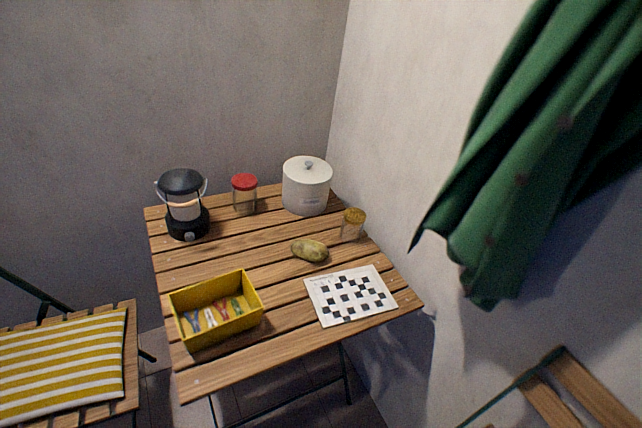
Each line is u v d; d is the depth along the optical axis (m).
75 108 0.816
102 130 0.874
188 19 0.799
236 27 0.855
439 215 0.549
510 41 0.415
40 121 0.802
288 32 0.918
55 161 0.872
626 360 0.522
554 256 0.586
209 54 0.868
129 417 1.225
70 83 0.779
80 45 0.743
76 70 0.769
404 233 0.947
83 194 0.960
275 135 1.112
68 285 1.138
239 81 0.946
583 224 0.534
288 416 1.288
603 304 0.534
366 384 1.391
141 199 1.050
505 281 0.542
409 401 1.119
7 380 0.812
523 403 0.712
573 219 0.546
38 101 0.775
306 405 1.324
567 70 0.380
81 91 0.799
